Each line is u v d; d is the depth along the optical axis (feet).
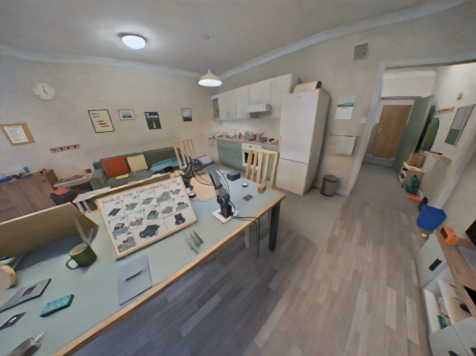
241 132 12.701
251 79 10.038
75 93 6.465
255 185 4.253
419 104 8.855
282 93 7.662
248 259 4.320
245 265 4.129
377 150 17.075
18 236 1.535
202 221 2.741
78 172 7.536
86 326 1.103
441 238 2.900
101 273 1.668
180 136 11.799
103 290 1.466
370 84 5.517
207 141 13.927
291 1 4.131
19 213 5.117
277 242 4.922
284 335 2.559
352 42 5.397
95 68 6.753
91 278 1.585
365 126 6.154
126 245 1.981
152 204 2.340
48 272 1.561
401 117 14.289
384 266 3.752
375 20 4.454
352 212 6.328
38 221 1.625
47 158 6.280
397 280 3.314
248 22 5.309
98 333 1.096
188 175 2.865
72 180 6.627
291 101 6.460
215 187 2.599
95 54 6.190
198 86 11.639
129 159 8.591
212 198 3.583
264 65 8.904
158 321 2.765
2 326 1.029
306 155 6.803
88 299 1.344
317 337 2.475
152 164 9.984
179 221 2.524
